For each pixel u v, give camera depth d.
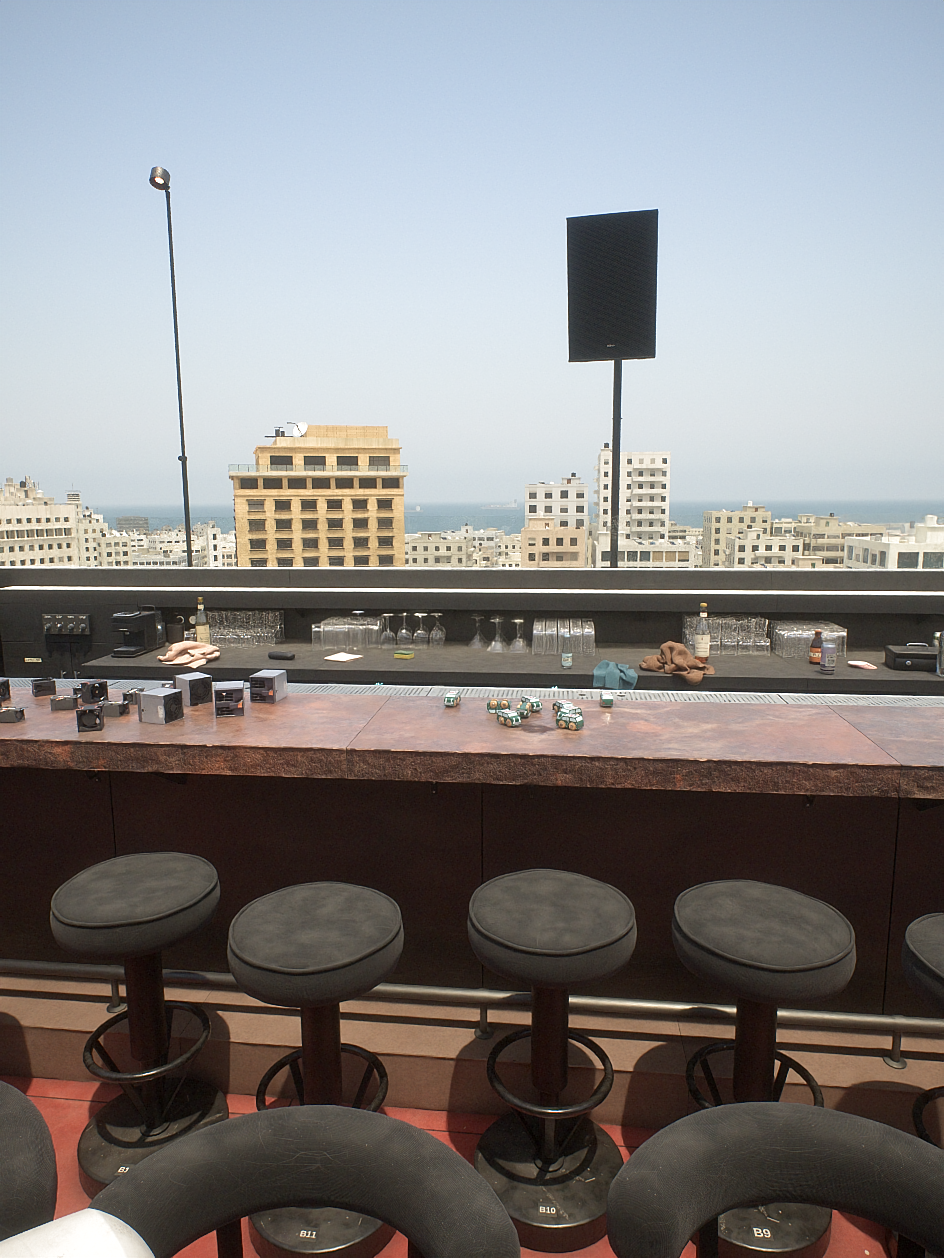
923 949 1.781
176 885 2.088
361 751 2.204
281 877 2.596
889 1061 2.293
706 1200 0.965
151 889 2.071
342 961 1.766
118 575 5.013
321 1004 1.754
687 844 2.422
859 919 2.396
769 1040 1.929
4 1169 0.958
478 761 2.169
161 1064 2.282
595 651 4.560
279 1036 2.428
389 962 1.842
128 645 4.609
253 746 2.236
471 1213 0.894
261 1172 0.991
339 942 1.817
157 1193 0.930
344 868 2.565
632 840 2.440
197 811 2.595
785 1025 2.461
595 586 4.680
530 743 2.235
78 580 5.050
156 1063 2.183
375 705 2.657
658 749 2.174
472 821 2.491
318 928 1.885
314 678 4.155
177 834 2.616
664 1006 2.342
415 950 2.580
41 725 2.451
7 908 2.733
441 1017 2.512
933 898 2.360
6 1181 0.942
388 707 2.631
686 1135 0.999
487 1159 2.105
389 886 2.557
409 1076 2.364
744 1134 1.007
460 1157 0.979
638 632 4.801
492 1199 0.918
